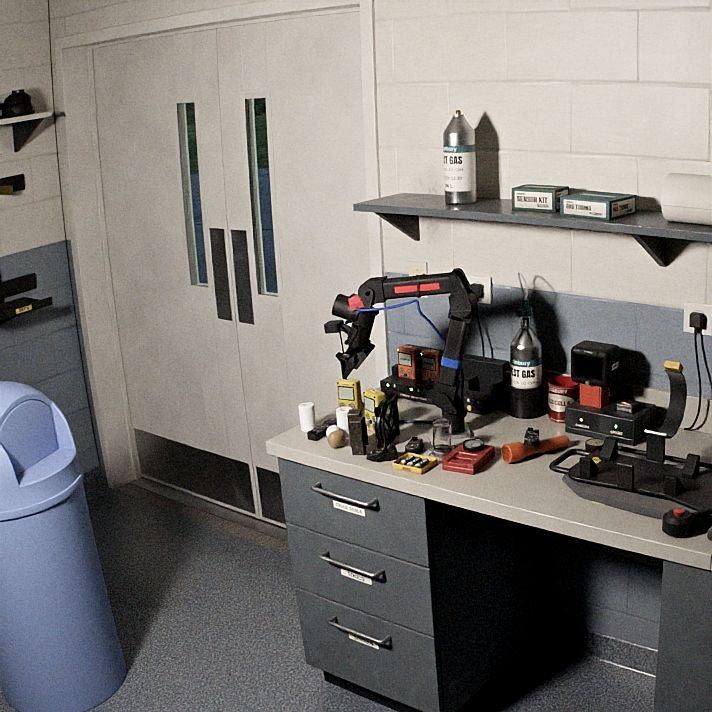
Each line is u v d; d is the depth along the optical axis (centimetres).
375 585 262.1
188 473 426.6
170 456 430.4
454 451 249.4
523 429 270.9
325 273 344.7
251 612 339.6
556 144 264.6
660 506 218.7
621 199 243.7
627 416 258.3
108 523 404.2
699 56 235.3
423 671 263.3
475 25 265.4
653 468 235.0
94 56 380.4
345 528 261.2
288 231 348.2
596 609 307.3
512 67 263.8
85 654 275.6
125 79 373.3
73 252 399.5
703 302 256.6
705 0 229.4
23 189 375.3
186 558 376.5
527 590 299.4
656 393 270.2
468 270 292.9
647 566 292.0
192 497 429.6
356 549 261.5
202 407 406.2
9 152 366.6
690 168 246.6
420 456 251.0
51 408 271.5
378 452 251.1
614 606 303.2
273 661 310.8
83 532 273.8
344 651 279.1
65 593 266.8
